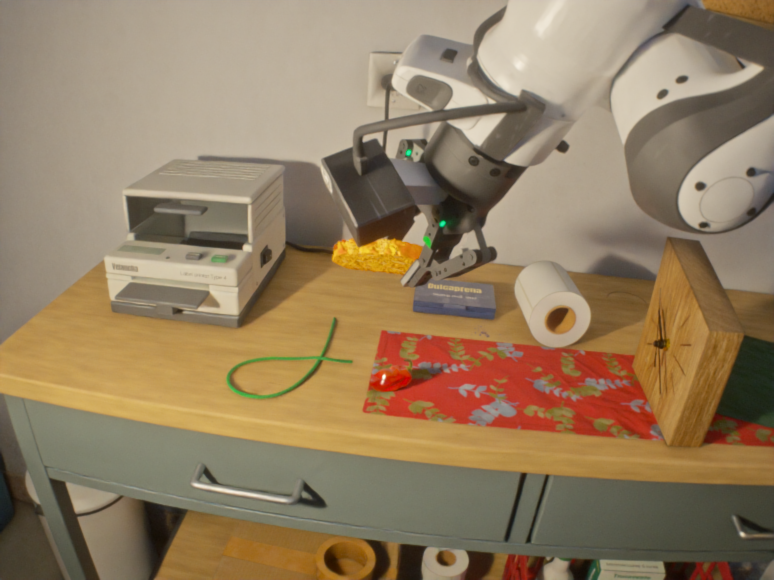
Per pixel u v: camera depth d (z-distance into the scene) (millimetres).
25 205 1104
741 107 283
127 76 970
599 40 334
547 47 347
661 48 344
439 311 844
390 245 552
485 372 718
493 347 771
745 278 992
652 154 319
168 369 686
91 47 953
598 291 947
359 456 640
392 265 573
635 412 655
